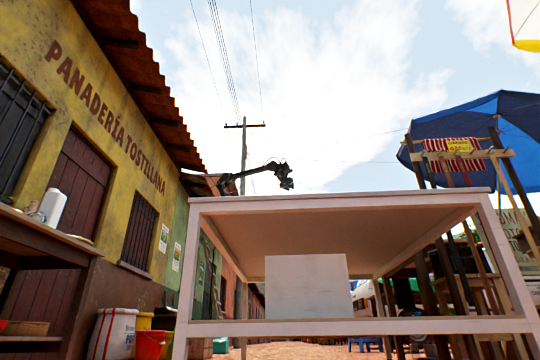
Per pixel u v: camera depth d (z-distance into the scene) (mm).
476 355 1553
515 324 1039
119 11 3028
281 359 3022
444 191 1285
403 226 1658
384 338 2609
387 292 2886
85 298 1962
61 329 2699
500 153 2099
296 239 1849
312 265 1360
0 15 2139
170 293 4930
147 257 4361
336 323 1075
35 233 1605
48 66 2571
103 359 2729
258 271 2693
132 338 2973
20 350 1815
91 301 3022
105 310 2927
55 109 2657
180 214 5790
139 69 3715
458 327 1045
